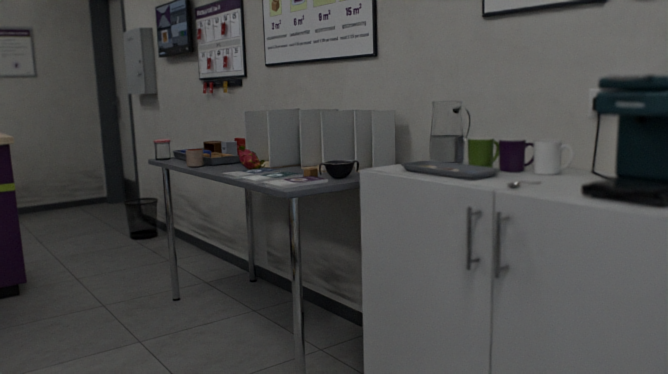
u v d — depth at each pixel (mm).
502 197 1495
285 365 2460
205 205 4158
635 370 1264
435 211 1693
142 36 4514
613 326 1293
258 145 2810
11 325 2965
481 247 1572
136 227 5056
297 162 2699
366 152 2466
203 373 2410
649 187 1289
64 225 5216
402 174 1816
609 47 1689
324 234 2997
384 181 1857
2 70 5507
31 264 4036
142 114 4985
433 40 2233
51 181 5891
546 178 1662
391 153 2399
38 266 3984
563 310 1392
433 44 2236
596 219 1295
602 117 1730
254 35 3307
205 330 2843
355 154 2442
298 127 2678
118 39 5784
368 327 2023
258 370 2423
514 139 1836
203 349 2634
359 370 2397
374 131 2332
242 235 3748
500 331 1555
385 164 2387
